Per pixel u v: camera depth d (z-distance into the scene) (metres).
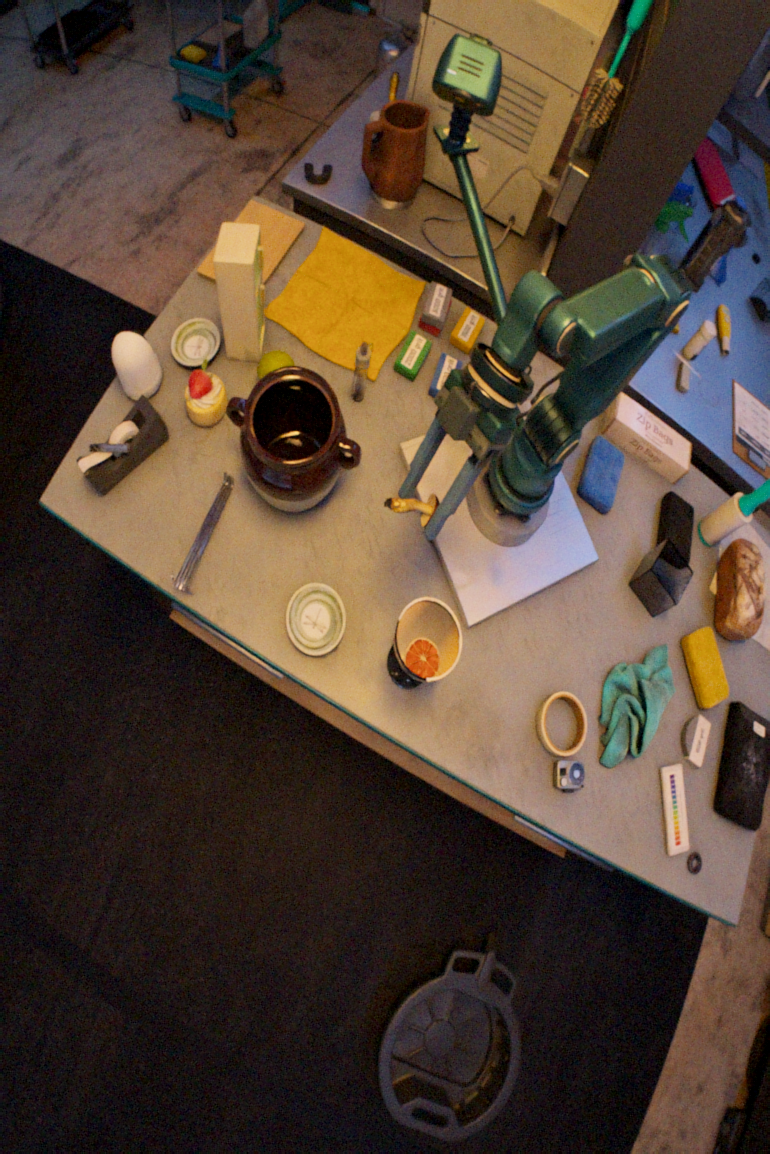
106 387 1.785
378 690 0.788
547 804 0.784
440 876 1.552
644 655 0.882
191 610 0.774
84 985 1.279
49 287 1.863
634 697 0.841
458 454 0.898
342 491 0.863
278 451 0.852
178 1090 1.248
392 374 0.941
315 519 0.842
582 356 0.433
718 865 0.803
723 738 0.868
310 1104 1.303
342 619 0.786
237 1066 1.301
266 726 1.585
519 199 1.002
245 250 0.710
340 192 1.029
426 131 0.901
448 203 1.075
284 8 2.610
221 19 1.726
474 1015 1.449
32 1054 1.181
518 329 0.449
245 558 0.806
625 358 0.553
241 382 0.885
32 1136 1.102
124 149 2.145
